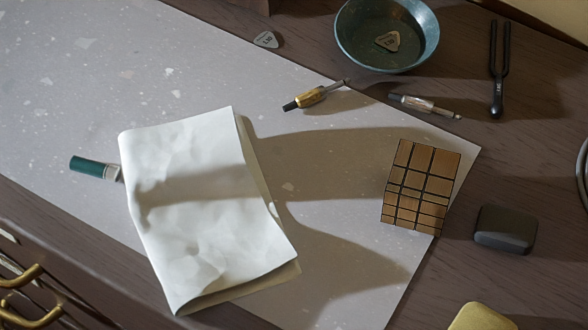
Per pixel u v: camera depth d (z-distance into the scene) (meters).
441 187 0.852
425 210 0.854
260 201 0.886
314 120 0.953
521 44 1.040
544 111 0.988
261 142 0.931
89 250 0.842
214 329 0.809
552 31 1.056
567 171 0.945
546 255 0.885
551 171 0.943
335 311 0.830
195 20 1.016
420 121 0.964
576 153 0.959
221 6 1.033
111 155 0.904
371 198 0.905
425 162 0.867
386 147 0.941
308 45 1.012
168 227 0.858
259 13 1.022
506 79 1.009
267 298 0.831
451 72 1.008
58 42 0.981
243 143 0.922
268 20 1.028
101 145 0.910
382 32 1.026
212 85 0.967
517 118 0.979
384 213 0.875
